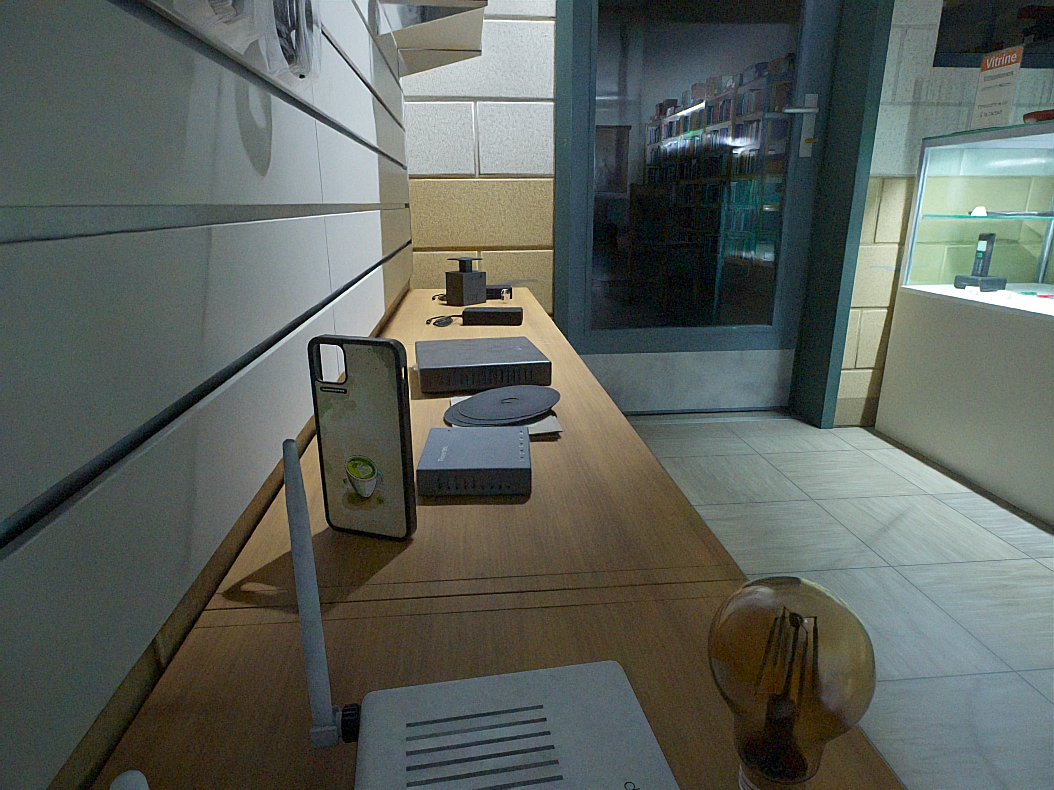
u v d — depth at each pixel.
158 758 0.301
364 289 0.992
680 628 0.390
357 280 1.009
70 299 0.255
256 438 0.470
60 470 0.245
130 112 0.306
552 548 0.481
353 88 0.951
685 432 2.243
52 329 0.243
